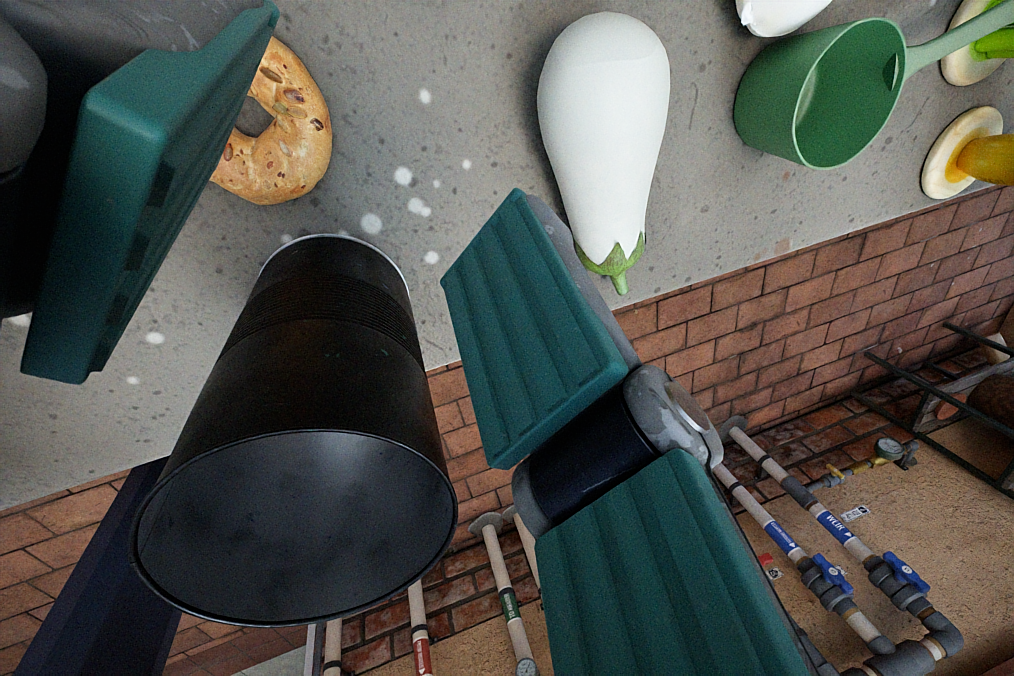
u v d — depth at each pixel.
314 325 0.182
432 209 0.298
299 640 1.796
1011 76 0.387
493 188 0.303
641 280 0.382
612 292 0.379
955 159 0.405
